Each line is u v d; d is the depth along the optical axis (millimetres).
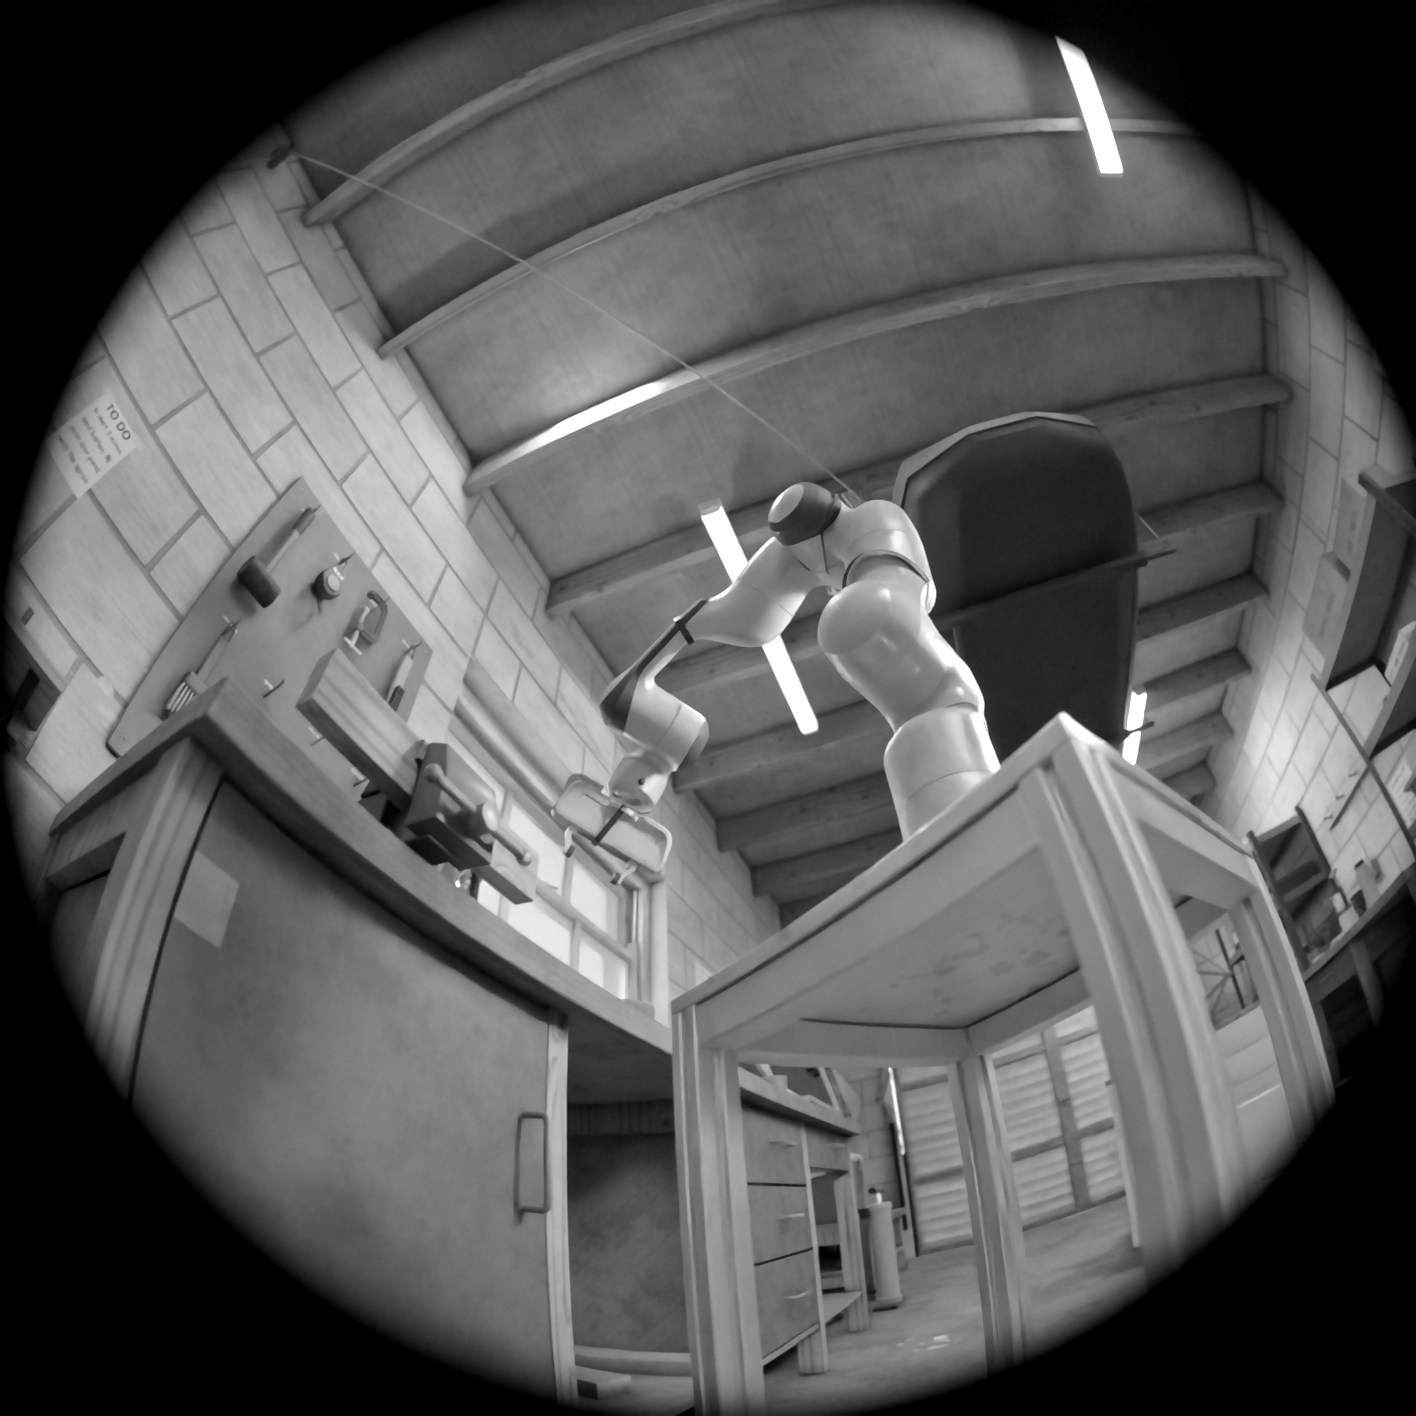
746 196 1628
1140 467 2333
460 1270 389
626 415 1968
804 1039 532
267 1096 324
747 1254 354
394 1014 501
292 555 1211
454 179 1462
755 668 2756
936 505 1613
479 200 1536
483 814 590
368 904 528
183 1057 270
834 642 666
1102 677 2020
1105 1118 3308
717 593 2727
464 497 2091
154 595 821
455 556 1949
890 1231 1938
